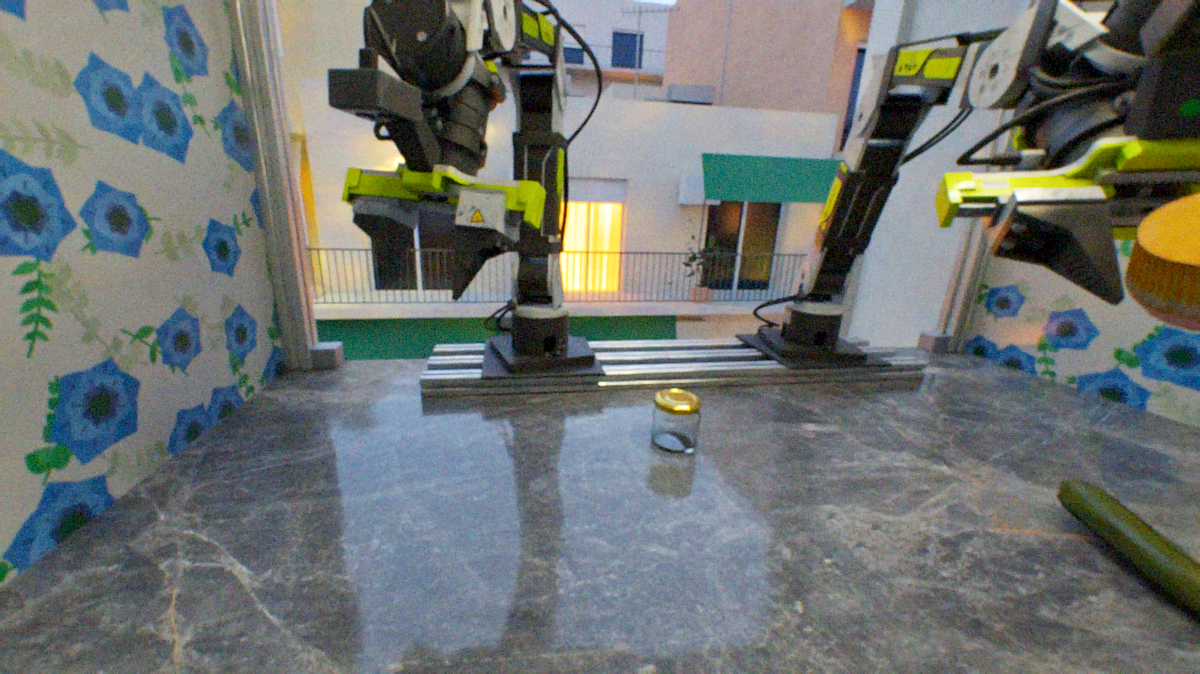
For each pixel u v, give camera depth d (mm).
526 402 634
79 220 378
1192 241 194
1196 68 229
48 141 353
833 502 435
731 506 425
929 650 290
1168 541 347
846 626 305
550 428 562
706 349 833
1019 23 333
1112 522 373
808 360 738
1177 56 231
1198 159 234
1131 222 267
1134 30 260
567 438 540
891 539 388
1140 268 210
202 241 530
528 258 678
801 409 637
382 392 653
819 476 477
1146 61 260
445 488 439
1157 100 238
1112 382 704
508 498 427
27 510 334
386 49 289
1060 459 525
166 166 475
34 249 341
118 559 343
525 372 650
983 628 307
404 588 325
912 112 553
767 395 682
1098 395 720
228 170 582
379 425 557
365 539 370
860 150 591
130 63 431
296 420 564
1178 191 251
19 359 330
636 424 579
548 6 471
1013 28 339
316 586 324
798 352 742
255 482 440
